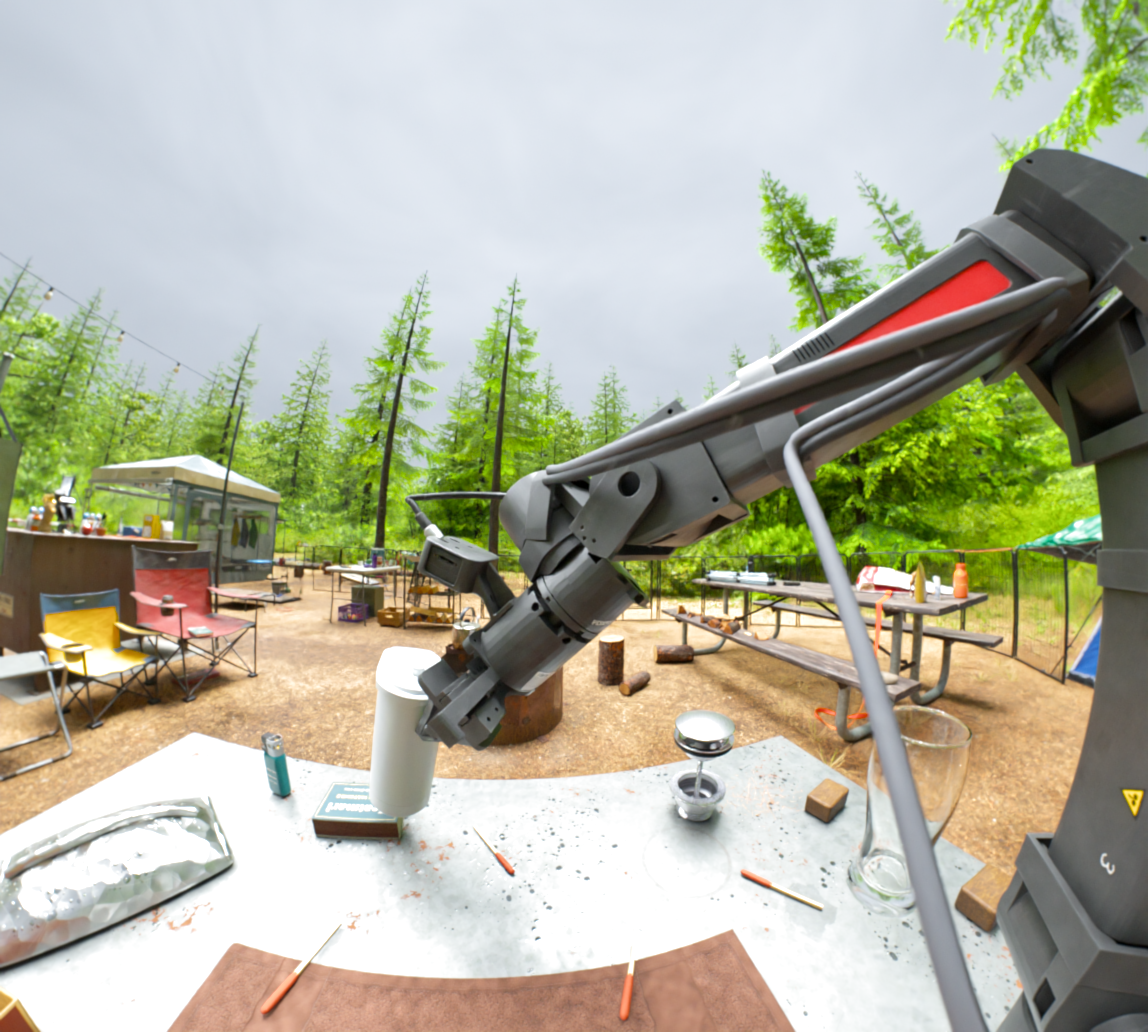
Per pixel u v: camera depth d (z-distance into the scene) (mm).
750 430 126
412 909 141
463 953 115
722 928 129
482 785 306
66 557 817
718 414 78
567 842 228
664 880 179
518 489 225
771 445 110
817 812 214
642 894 168
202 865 106
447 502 14440
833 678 1164
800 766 300
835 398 102
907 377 72
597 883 181
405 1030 62
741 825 228
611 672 2269
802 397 65
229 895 102
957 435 3293
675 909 151
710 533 180
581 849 219
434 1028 66
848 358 56
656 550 201
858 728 1168
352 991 74
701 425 83
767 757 333
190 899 84
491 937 130
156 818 109
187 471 3847
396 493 14603
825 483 6272
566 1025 75
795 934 110
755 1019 65
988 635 1133
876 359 54
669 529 145
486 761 1268
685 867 190
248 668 1629
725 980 91
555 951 123
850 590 63
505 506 229
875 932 91
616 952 121
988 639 1082
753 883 161
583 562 185
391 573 10323
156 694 990
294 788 233
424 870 179
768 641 1811
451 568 204
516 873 189
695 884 171
